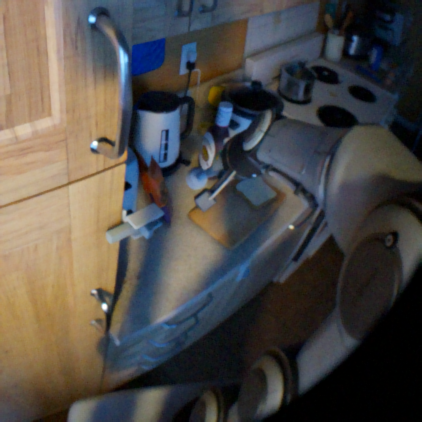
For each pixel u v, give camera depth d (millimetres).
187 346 1110
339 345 108
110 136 360
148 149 1022
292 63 1578
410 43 2214
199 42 1273
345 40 1733
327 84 1479
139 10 665
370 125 182
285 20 1523
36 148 322
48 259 403
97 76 324
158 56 1162
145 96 1042
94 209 394
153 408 311
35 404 703
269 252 968
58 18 286
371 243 107
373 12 1812
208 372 1041
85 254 425
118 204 412
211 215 861
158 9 686
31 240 368
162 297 667
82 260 428
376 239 105
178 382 1025
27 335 463
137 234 420
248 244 766
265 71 1455
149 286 700
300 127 297
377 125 180
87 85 322
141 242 824
